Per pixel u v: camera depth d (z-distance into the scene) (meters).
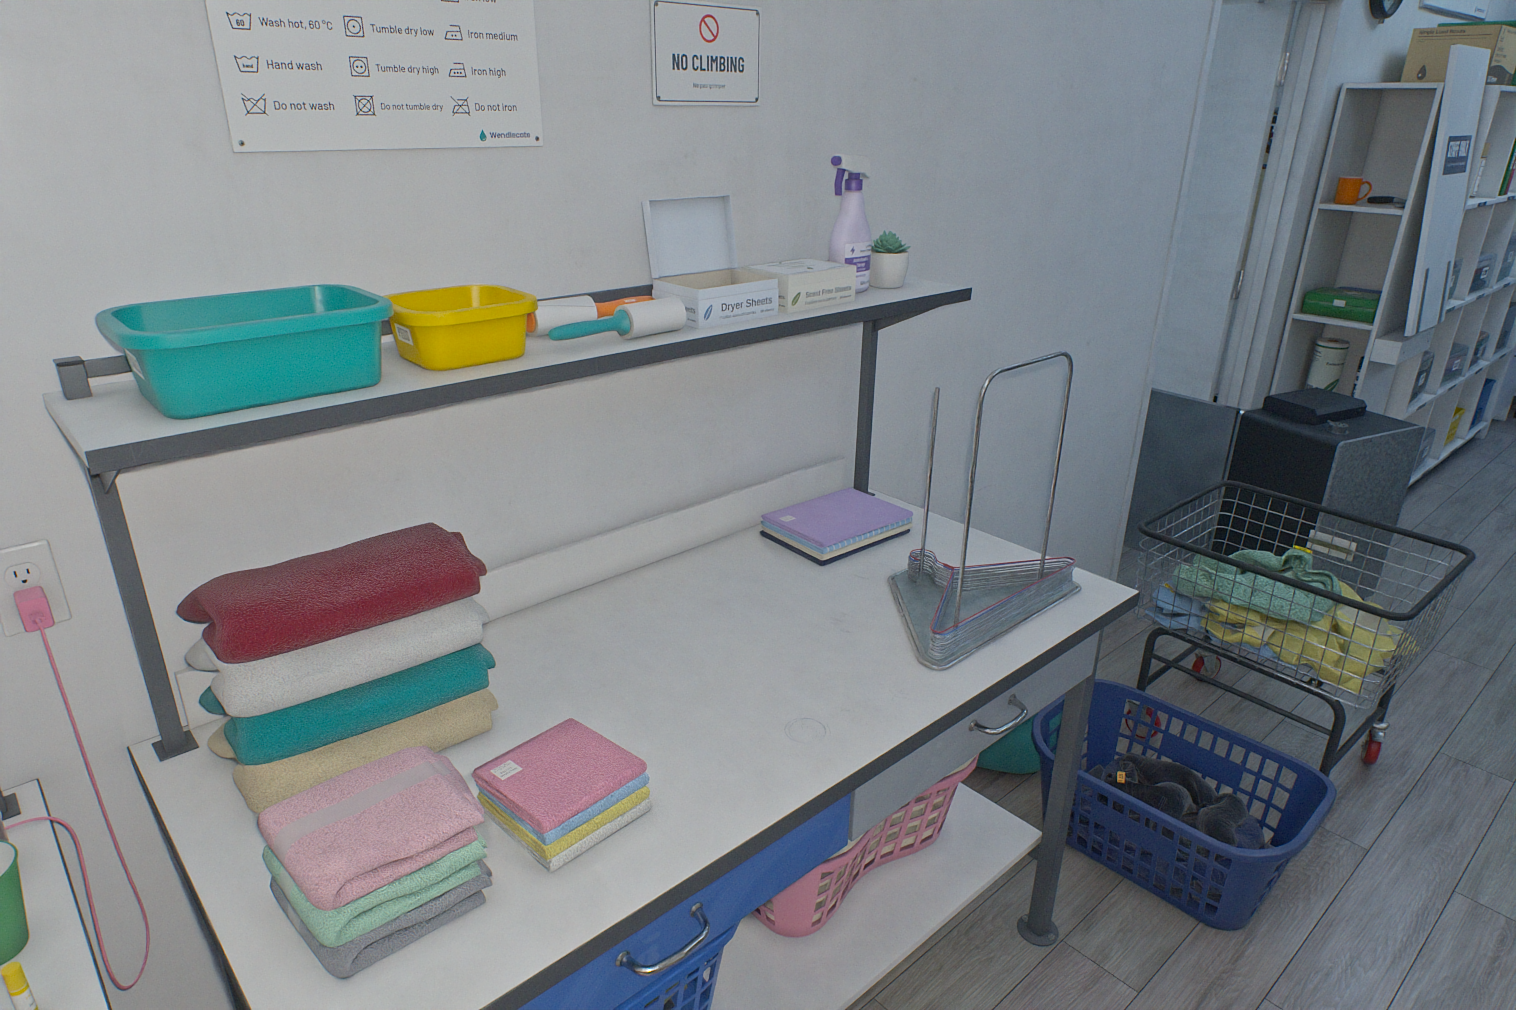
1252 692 2.974
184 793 1.215
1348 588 2.588
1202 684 3.012
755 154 1.742
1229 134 3.569
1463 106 3.353
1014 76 2.181
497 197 1.434
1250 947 2.070
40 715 1.229
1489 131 3.867
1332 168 3.583
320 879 0.923
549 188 1.487
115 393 1.118
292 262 1.269
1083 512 3.097
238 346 1.033
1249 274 3.687
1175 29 2.588
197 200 1.175
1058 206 2.463
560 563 1.688
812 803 1.224
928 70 1.983
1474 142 3.534
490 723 1.327
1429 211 3.352
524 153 1.442
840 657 1.535
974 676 1.489
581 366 1.292
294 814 1.005
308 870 0.936
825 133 1.842
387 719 1.220
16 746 1.221
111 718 1.288
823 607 1.686
